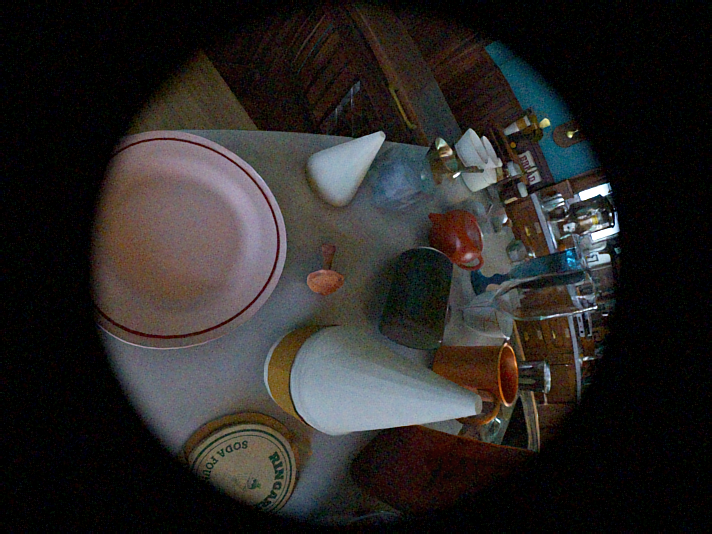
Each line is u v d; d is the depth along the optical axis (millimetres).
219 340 179
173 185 166
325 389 133
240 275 181
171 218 161
